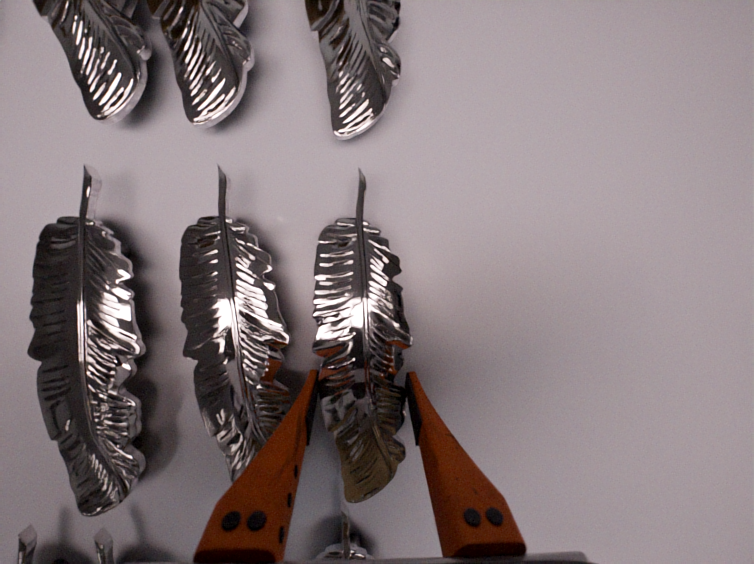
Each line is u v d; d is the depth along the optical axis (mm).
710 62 153
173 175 138
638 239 160
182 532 156
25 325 139
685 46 151
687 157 158
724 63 154
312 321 150
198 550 67
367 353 129
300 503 159
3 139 130
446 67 143
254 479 84
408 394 135
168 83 133
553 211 154
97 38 111
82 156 134
